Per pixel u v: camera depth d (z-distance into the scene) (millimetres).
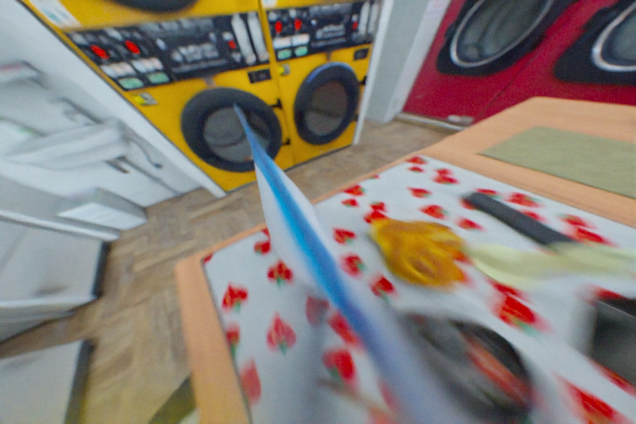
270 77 952
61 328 885
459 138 487
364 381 176
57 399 614
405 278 218
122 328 854
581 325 187
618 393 154
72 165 805
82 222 1130
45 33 531
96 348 806
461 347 139
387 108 2037
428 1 1258
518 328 192
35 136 828
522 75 1288
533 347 180
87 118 911
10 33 639
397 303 221
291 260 100
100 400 680
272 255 289
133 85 707
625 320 185
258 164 126
